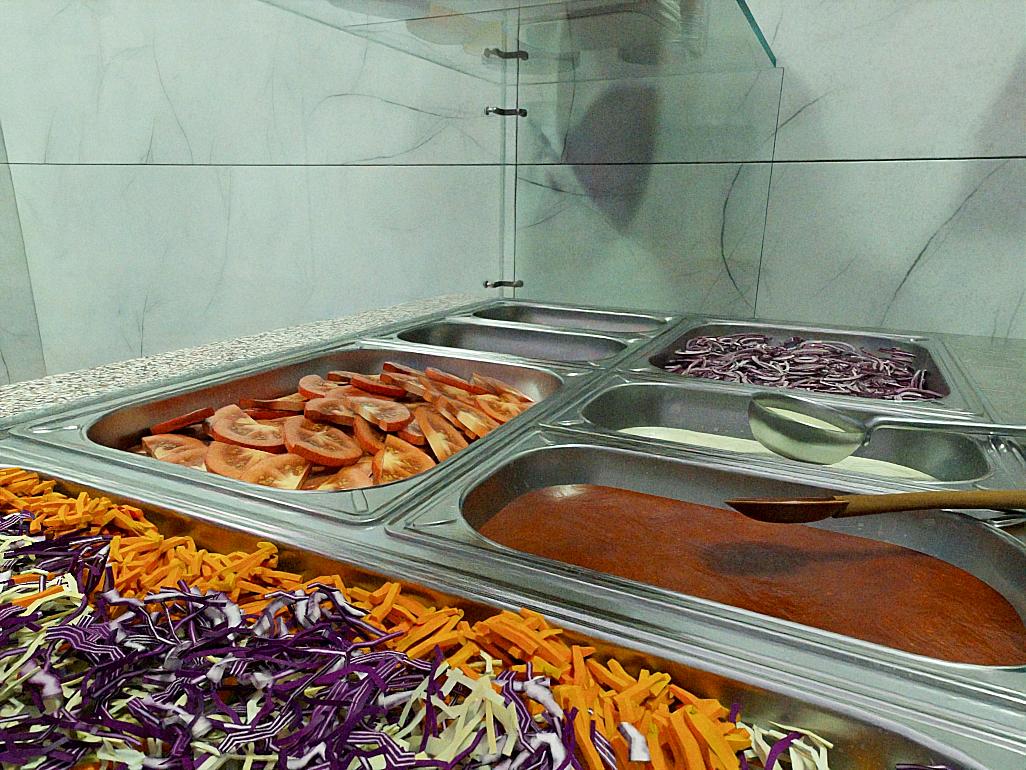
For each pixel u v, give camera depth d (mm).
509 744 178
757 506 295
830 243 824
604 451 399
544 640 219
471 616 246
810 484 354
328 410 466
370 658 213
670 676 216
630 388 539
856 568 318
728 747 177
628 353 645
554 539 338
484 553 273
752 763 203
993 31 716
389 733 191
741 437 523
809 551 333
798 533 350
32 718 205
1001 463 383
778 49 802
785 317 865
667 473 386
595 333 742
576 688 188
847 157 796
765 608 284
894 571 316
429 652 220
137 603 239
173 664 223
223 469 389
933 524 329
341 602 239
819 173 812
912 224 784
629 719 191
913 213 781
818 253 832
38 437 395
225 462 395
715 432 531
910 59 751
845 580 307
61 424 421
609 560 317
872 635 269
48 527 297
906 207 783
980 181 749
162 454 419
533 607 239
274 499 318
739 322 831
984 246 760
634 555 325
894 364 691
